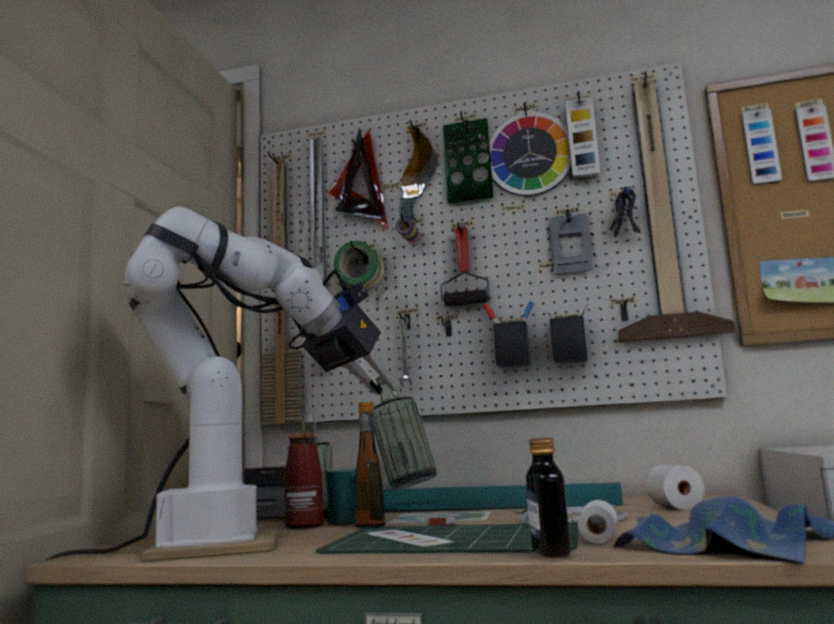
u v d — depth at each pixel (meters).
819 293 1.394
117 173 1.312
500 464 1.521
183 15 1.973
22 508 1.019
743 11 1.555
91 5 1.290
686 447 1.428
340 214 1.704
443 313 1.591
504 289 1.563
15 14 1.092
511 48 1.688
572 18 1.660
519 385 1.516
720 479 1.401
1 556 0.968
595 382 1.475
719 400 1.427
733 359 1.434
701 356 1.451
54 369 1.106
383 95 1.758
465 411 1.537
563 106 1.602
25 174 1.082
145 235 1.052
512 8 1.706
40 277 1.094
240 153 1.833
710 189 1.506
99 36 1.311
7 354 1.014
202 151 1.655
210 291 1.643
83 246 1.205
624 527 0.999
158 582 0.883
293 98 1.827
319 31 1.843
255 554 0.930
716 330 1.409
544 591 0.769
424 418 1.583
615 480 1.453
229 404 1.033
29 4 1.125
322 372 1.629
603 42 1.629
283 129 1.819
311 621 0.832
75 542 1.114
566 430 1.497
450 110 1.676
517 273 1.561
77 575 0.915
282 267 1.182
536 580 0.764
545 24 1.675
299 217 1.733
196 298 1.565
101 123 1.281
